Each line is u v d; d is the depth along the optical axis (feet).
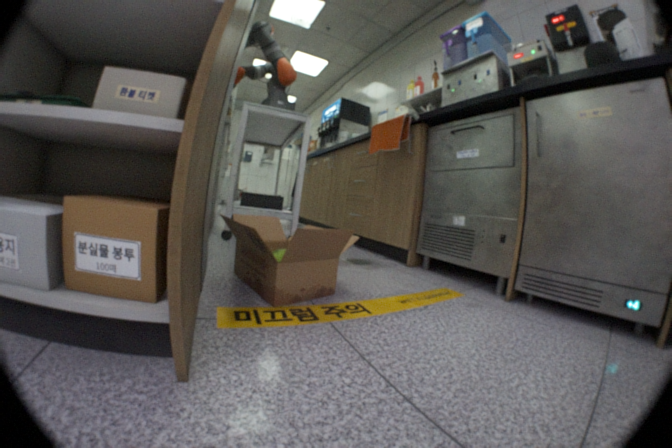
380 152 5.421
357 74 11.672
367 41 9.649
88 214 0.784
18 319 0.538
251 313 1.800
